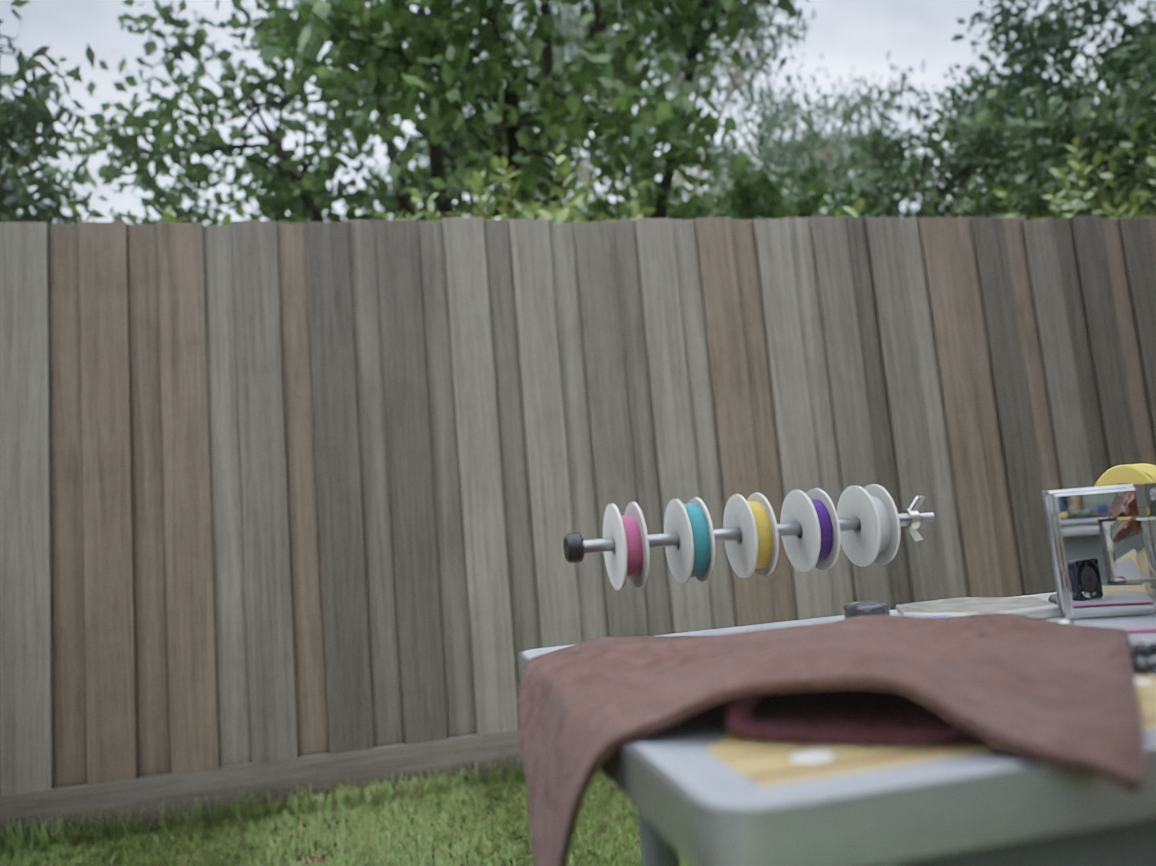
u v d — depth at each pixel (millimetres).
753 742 346
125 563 2436
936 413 3023
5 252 2480
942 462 3002
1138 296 3242
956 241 3131
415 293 2700
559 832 418
